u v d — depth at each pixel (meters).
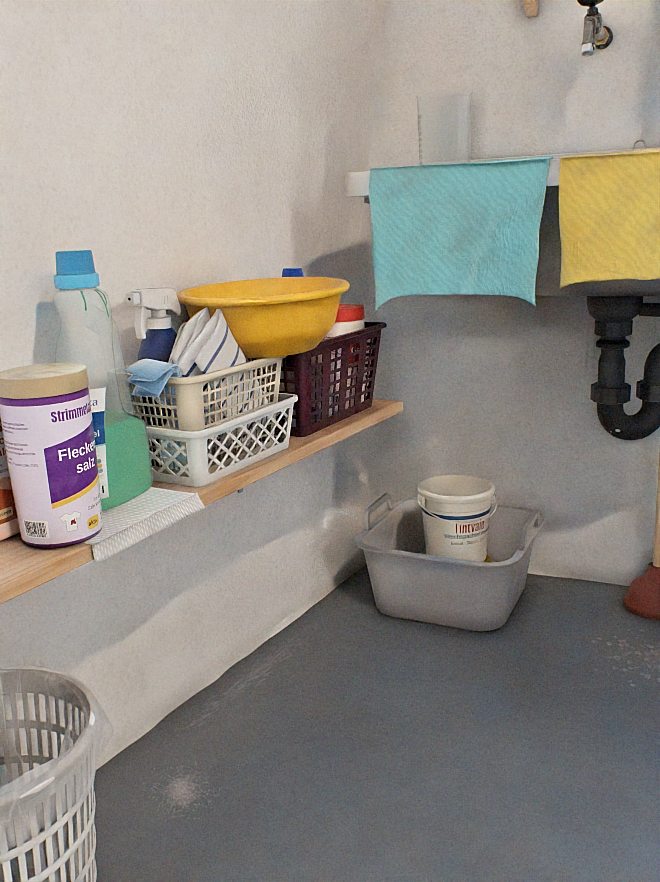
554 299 1.813
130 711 1.395
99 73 1.188
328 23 1.634
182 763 1.338
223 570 1.575
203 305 1.242
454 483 1.882
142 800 1.256
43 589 1.213
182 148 1.361
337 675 1.575
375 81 1.836
